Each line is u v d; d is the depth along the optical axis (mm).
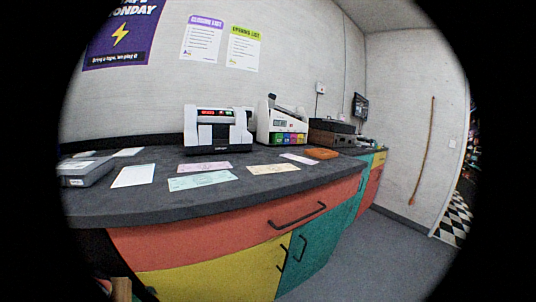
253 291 433
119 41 329
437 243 774
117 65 376
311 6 855
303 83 1034
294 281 619
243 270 359
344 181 545
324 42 1045
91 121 365
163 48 490
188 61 588
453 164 759
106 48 297
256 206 318
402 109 1267
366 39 1415
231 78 744
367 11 924
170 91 588
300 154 649
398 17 763
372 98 1591
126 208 159
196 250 258
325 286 728
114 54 342
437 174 941
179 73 584
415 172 1191
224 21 599
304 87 1050
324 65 1112
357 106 1441
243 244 328
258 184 319
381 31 1176
